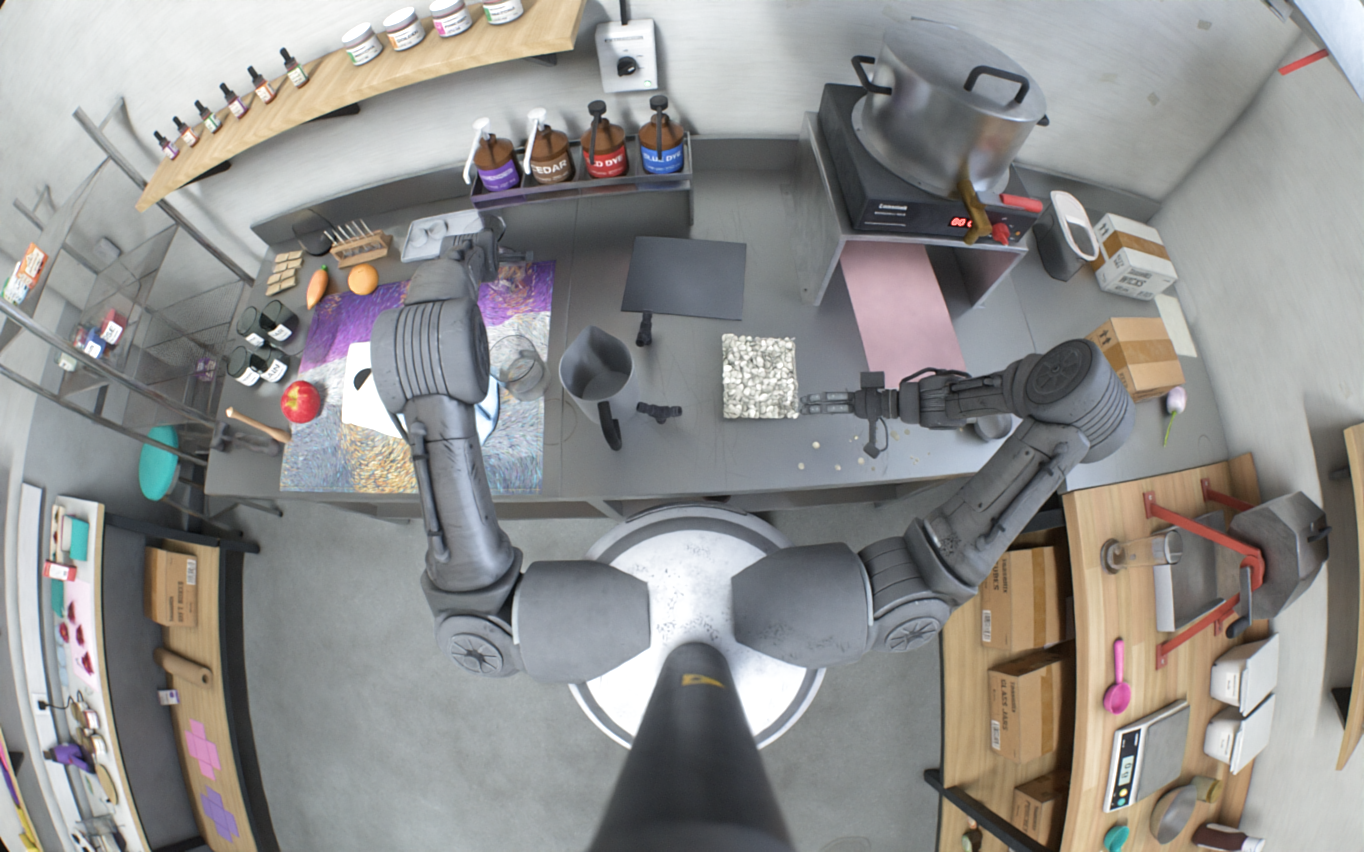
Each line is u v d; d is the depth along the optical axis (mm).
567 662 350
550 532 1604
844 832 1269
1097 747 583
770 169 946
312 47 497
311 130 669
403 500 745
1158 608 651
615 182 772
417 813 1254
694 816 80
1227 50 366
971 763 1175
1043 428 336
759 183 934
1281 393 573
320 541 1569
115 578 952
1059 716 1052
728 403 765
